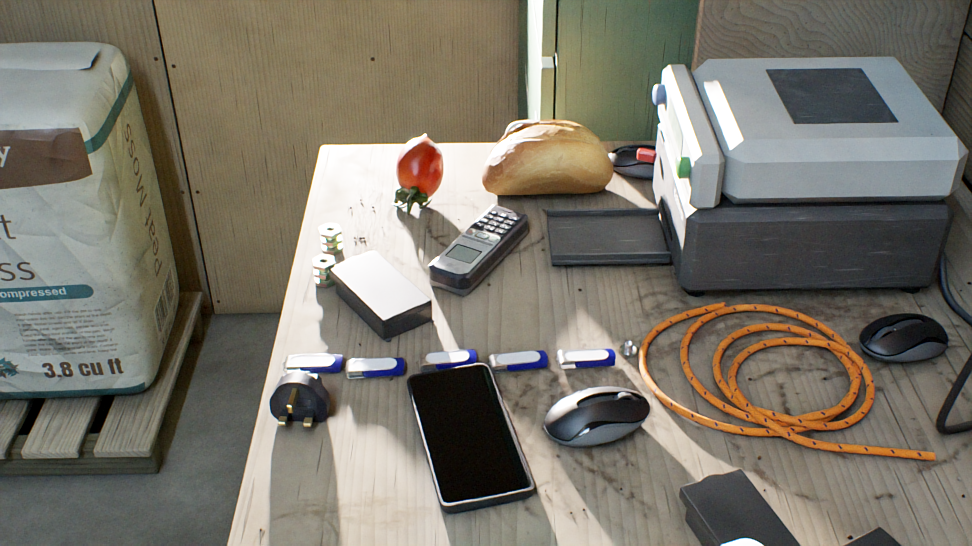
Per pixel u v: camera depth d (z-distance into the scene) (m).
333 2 2.060
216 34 2.093
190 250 2.383
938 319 1.056
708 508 0.825
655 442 0.919
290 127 2.212
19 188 1.807
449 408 0.940
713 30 1.260
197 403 2.240
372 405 0.959
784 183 1.002
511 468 0.880
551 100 1.376
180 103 2.177
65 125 1.767
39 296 1.932
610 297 1.089
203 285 2.438
